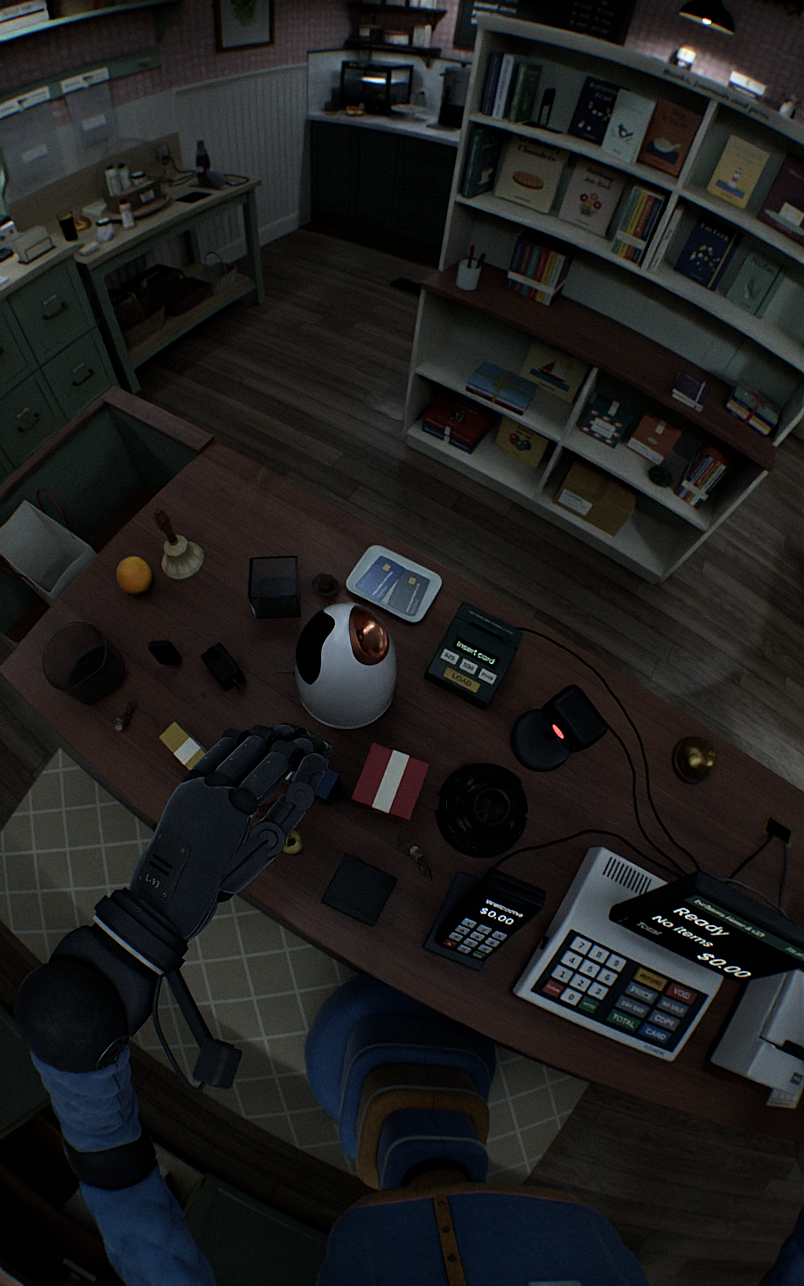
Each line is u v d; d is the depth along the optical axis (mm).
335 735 801
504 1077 1261
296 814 309
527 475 2143
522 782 794
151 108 1691
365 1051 951
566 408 1856
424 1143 635
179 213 1809
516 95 964
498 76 937
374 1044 974
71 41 1095
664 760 826
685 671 1936
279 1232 836
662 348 1503
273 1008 1314
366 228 3238
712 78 1589
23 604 1153
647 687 1890
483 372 1822
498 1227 363
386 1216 394
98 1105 226
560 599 2020
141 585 834
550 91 949
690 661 1957
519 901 572
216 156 2249
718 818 786
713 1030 621
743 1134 1122
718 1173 1050
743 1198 977
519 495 2160
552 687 868
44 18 833
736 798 804
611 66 849
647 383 1391
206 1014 1279
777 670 1982
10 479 940
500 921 595
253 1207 899
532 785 793
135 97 1575
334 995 1305
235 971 1352
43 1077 221
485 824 705
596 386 1809
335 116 2459
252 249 2381
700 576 2149
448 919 648
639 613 2030
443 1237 349
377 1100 775
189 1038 1235
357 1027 1144
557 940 648
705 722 1848
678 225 1124
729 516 2340
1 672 779
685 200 1078
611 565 2118
